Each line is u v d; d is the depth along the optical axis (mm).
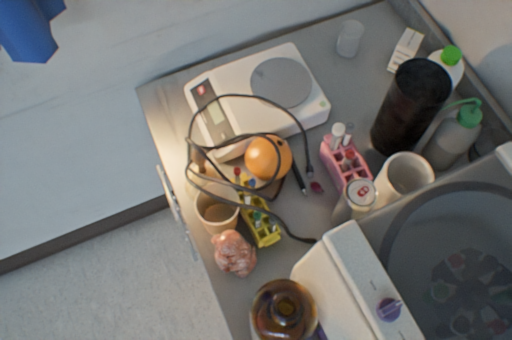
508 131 895
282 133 923
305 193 891
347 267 613
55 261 1588
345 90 1004
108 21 860
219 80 948
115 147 1228
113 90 1032
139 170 1385
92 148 1186
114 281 1560
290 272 833
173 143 946
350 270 612
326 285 665
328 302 670
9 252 1475
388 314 575
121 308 1521
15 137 1022
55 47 700
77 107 1028
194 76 1019
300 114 913
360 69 1028
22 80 890
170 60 1028
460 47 975
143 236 1629
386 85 1010
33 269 1576
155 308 1522
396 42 1063
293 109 918
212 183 807
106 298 1535
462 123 789
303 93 925
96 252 1603
